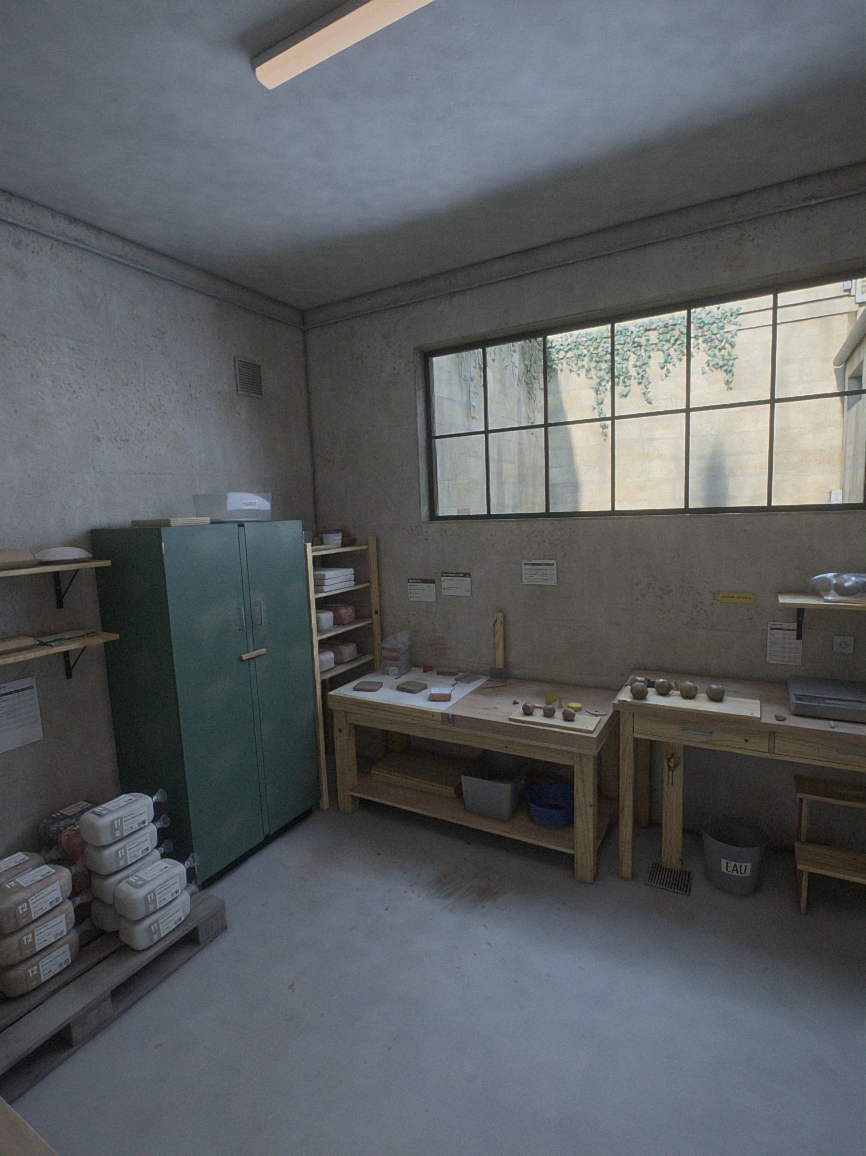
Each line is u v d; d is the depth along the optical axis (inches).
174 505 122.85
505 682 135.48
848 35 67.40
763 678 111.75
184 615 101.09
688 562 115.85
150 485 117.82
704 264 107.54
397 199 101.29
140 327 114.63
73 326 103.28
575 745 103.92
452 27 64.81
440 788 130.08
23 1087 70.35
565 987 83.82
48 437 100.17
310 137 83.34
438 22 64.05
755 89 76.37
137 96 73.43
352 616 150.02
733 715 93.83
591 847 105.76
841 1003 78.74
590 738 102.33
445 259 126.91
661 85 75.24
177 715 101.01
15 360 95.26
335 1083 70.76
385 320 143.58
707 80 74.51
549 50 68.72
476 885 107.70
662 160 92.27
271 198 99.29
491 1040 75.83
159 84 71.57
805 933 91.96
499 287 127.84
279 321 148.23
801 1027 75.45
